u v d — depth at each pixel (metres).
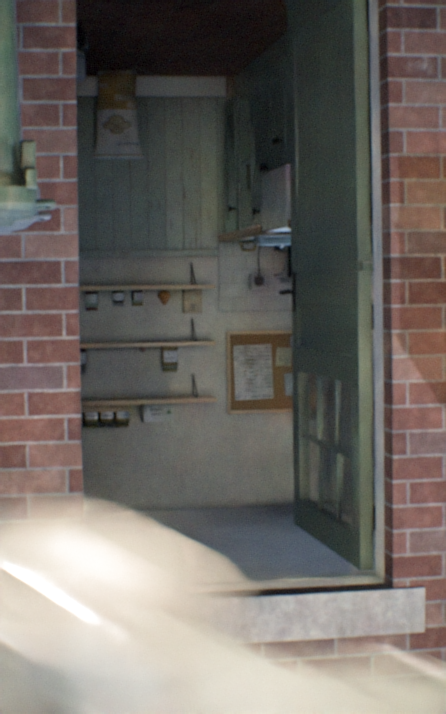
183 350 7.806
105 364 7.741
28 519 0.090
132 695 0.077
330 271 4.909
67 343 4.118
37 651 0.077
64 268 4.107
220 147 7.781
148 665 0.078
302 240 5.237
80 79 5.981
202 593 0.083
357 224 4.500
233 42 6.644
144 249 7.739
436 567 4.329
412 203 4.265
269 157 6.534
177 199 7.756
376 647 4.310
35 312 4.099
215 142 7.775
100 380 7.740
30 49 4.062
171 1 5.635
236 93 7.746
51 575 0.082
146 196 7.728
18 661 0.077
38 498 4.124
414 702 0.075
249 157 7.429
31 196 2.891
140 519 0.091
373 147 4.423
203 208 7.781
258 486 7.908
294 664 0.077
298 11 5.203
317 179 5.027
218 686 0.076
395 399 4.284
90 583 0.082
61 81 4.081
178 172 7.750
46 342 4.108
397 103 4.244
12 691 0.077
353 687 0.076
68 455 4.133
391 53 4.234
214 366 7.838
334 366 4.823
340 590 4.306
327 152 4.879
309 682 0.076
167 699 0.077
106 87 7.450
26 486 4.117
